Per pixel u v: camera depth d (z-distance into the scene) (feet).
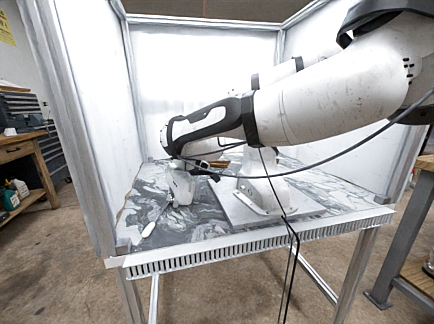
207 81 3.319
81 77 1.304
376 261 3.925
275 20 12.349
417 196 2.464
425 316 2.916
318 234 1.574
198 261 1.363
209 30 3.049
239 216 1.620
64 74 0.890
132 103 3.029
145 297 3.349
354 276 2.224
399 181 1.737
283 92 0.786
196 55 3.151
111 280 3.698
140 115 3.136
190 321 2.955
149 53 2.979
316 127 0.730
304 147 3.080
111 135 1.875
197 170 1.929
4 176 6.190
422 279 2.790
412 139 1.600
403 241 2.669
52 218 5.856
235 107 0.890
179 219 1.697
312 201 1.819
